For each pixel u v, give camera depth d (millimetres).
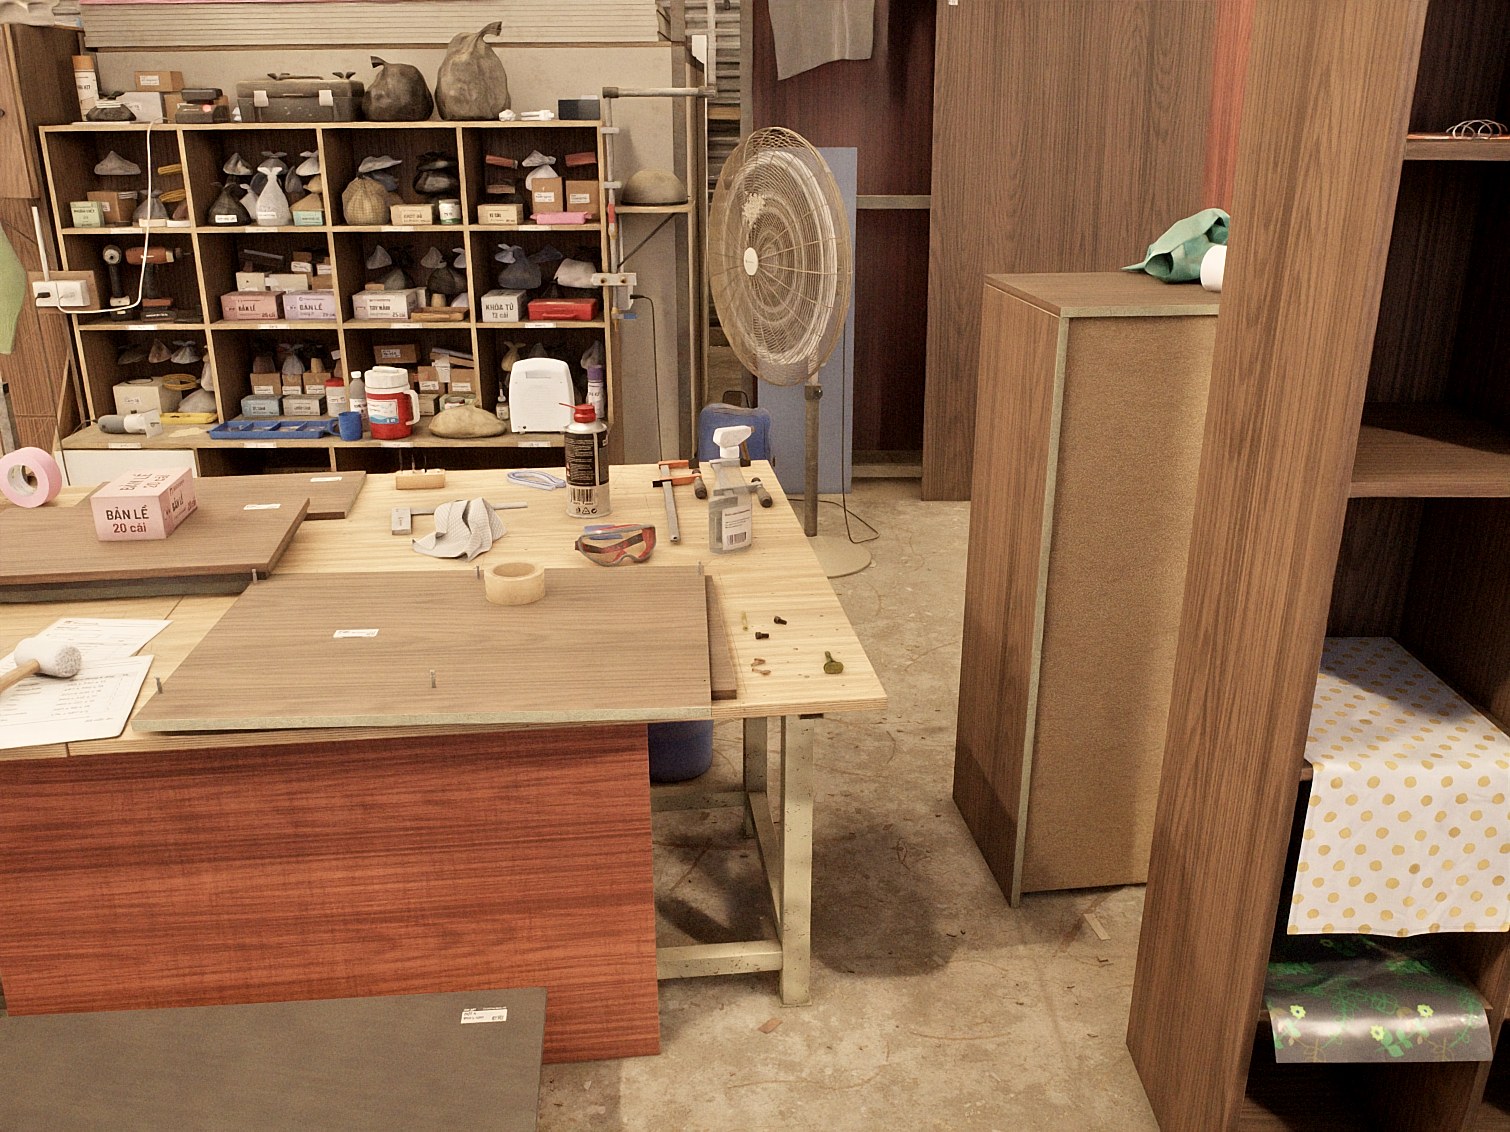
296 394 4853
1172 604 2441
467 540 2615
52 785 1992
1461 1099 1773
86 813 2008
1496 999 1693
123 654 2105
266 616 2170
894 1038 2265
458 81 4312
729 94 8167
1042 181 4974
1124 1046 2242
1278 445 1598
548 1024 2185
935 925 2577
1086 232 5023
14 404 5190
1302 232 1524
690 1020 2311
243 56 4611
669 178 4484
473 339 4565
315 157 4574
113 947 2062
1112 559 2392
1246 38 4858
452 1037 1938
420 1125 1770
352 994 2130
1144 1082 2140
